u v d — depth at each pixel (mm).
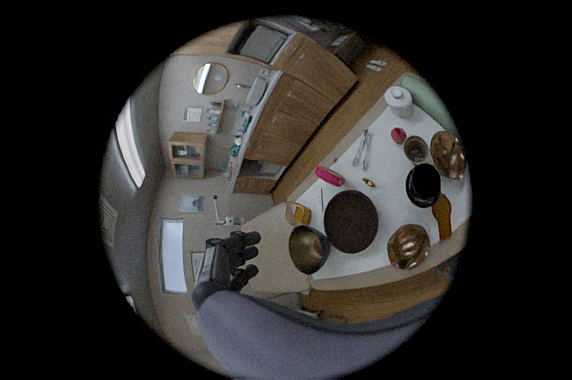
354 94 958
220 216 1892
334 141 1318
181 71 499
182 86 705
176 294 878
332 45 541
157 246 1060
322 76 781
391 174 333
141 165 773
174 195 1587
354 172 475
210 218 1781
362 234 413
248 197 2374
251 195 2434
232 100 1230
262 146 1529
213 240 60
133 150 528
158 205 1333
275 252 882
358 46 458
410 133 237
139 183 783
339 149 539
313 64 653
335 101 1075
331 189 586
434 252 160
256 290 891
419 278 426
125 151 392
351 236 457
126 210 549
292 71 719
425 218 215
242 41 462
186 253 1299
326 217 531
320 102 1098
